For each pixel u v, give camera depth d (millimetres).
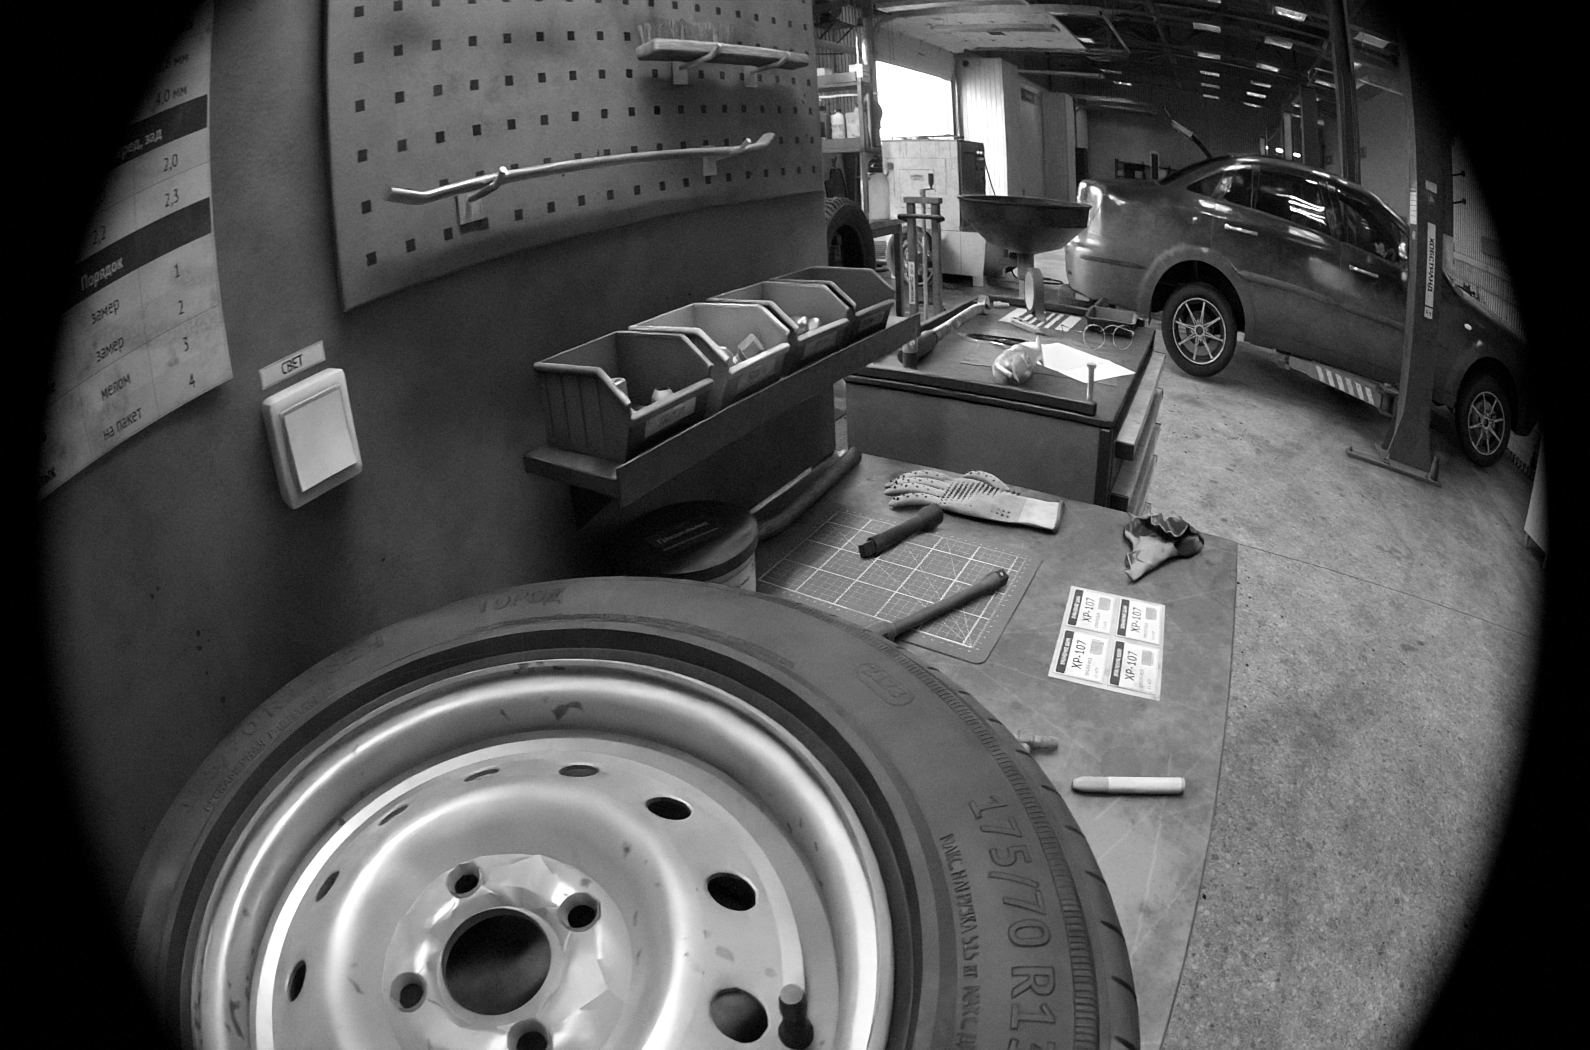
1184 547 785
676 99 678
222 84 291
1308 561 2255
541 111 544
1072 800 506
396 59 407
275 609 436
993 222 1739
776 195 859
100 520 284
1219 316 3987
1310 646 1835
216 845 265
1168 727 554
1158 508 2719
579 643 429
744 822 367
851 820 305
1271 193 7133
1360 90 6326
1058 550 827
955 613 732
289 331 409
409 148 446
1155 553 771
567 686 414
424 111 447
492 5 463
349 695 376
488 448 601
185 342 328
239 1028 200
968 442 1096
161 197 276
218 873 257
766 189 839
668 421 596
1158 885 422
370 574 514
